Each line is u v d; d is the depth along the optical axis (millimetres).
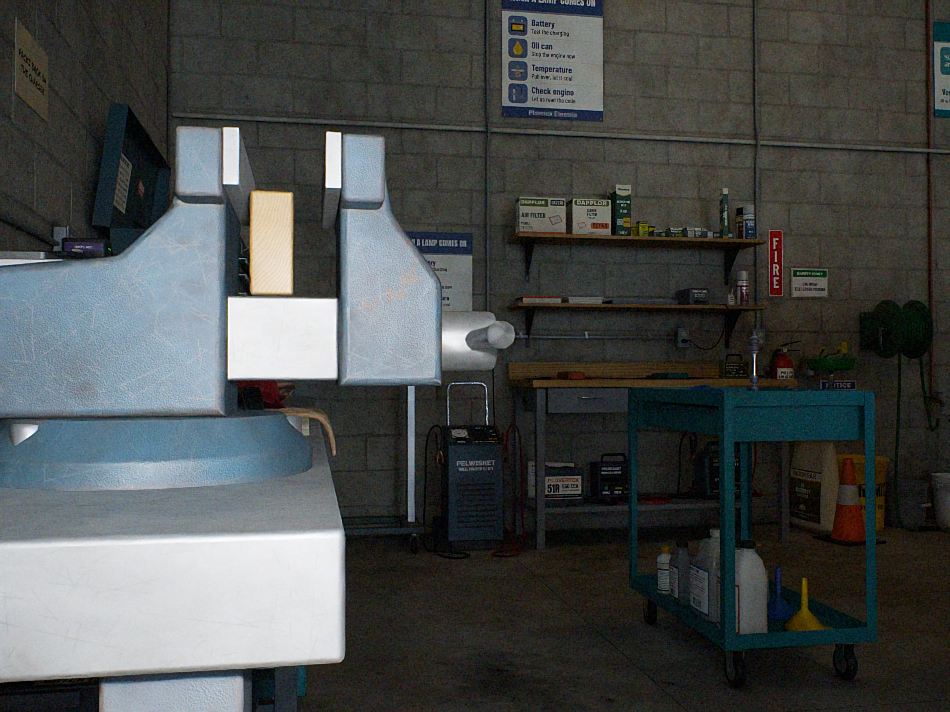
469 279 5318
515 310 5369
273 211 466
